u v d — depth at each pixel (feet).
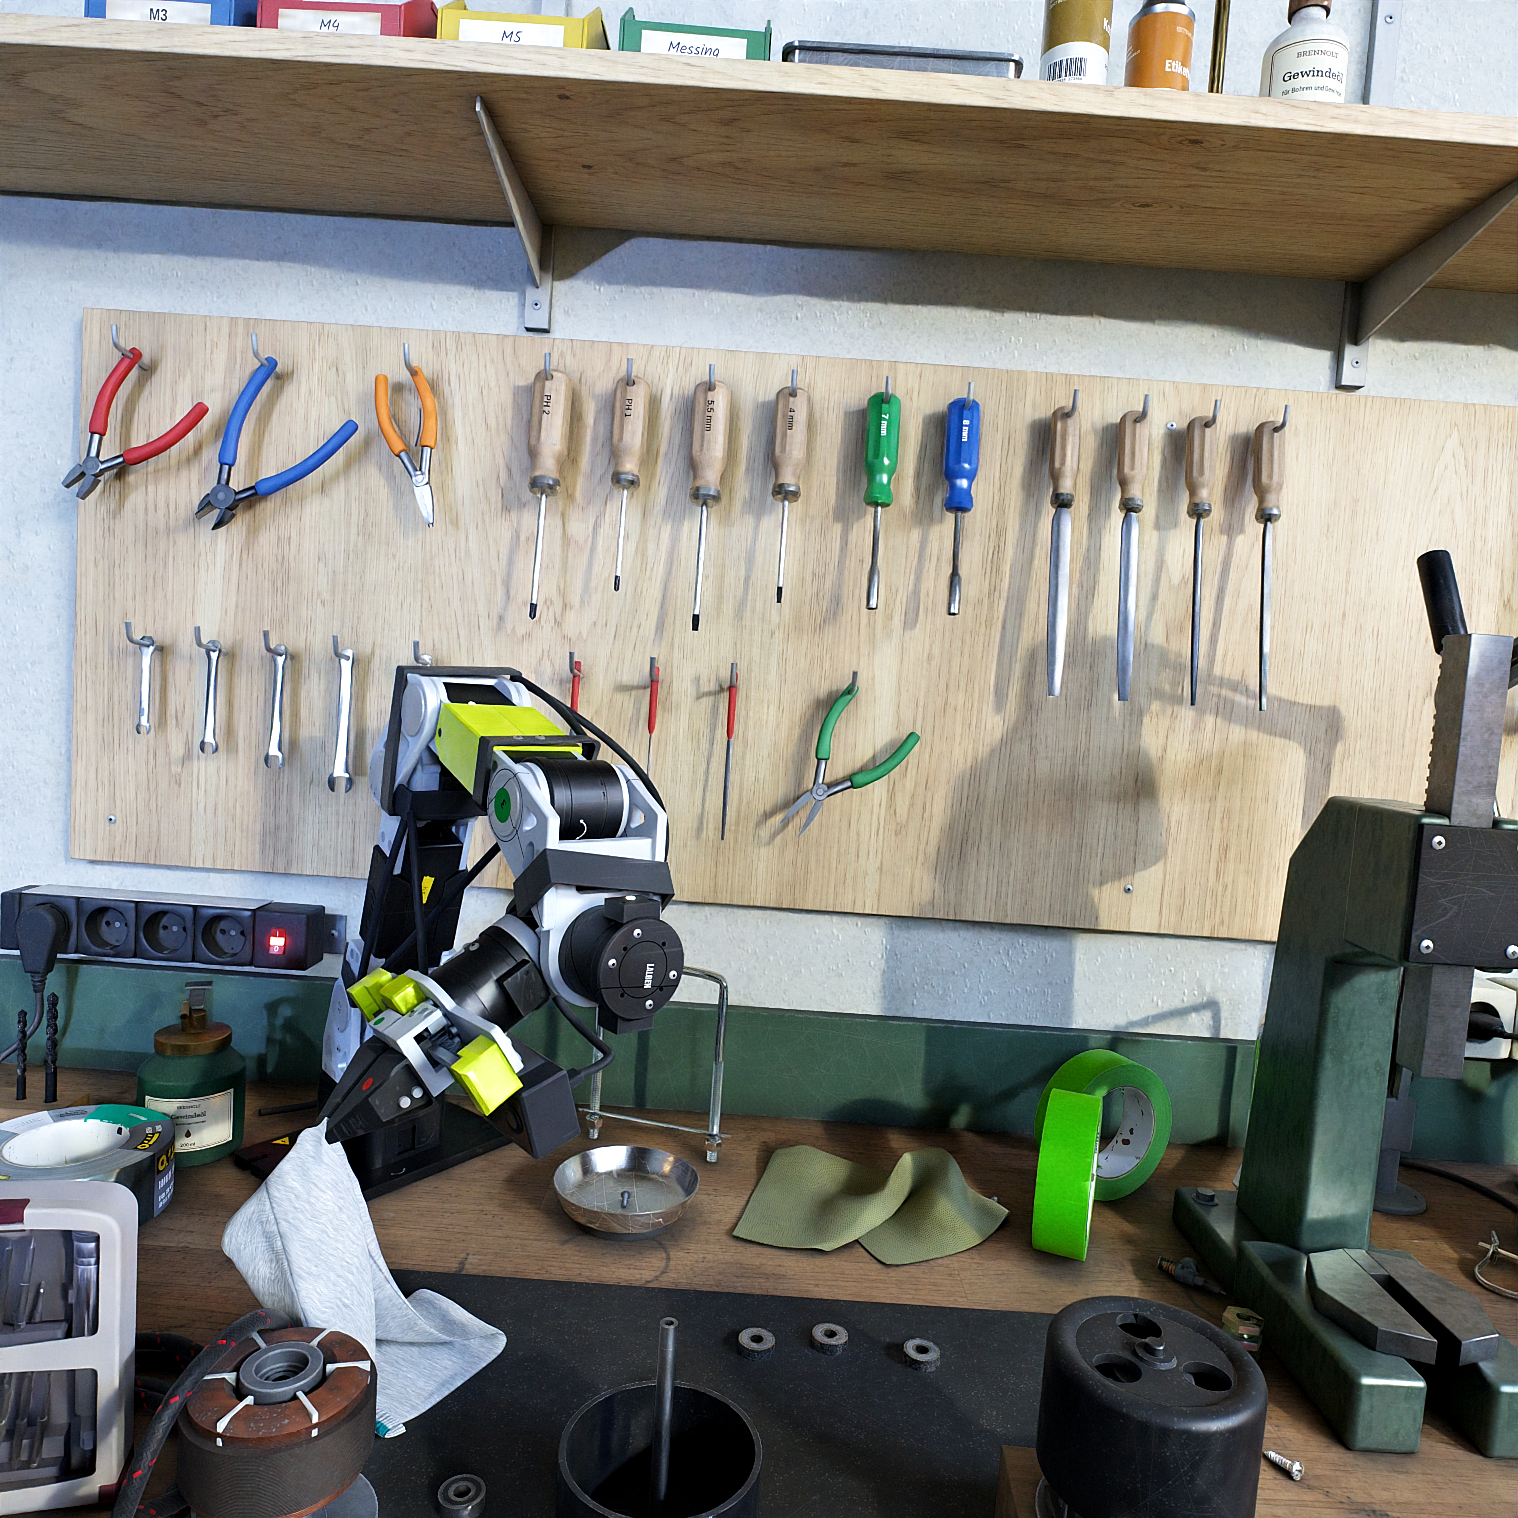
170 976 3.229
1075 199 2.707
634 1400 1.659
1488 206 2.543
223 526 3.007
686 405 3.091
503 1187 2.692
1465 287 3.063
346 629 3.140
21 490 3.186
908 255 3.129
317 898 3.271
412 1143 2.781
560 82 2.332
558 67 2.308
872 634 3.136
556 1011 3.233
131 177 2.943
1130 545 2.988
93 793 3.177
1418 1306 2.073
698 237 3.127
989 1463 1.813
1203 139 2.381
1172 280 3.131
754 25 3.084
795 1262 2.433
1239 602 3.126
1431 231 2.737
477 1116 3.037
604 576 3.127
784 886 3.190
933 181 2.665
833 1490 1.727
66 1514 1.579
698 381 3.086
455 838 2.646
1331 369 3.148
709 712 3.154
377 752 2.512
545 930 1.914
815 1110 3.252
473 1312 2.141
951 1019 3.291
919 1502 1.713
